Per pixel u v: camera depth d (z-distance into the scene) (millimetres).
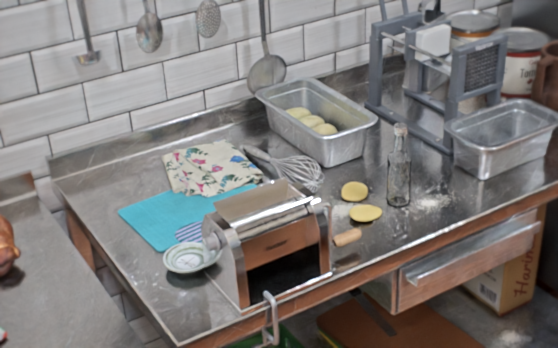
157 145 2037
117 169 1958
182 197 1830
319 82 2096
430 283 1799
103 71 1894
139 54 1924
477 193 1801
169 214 1773
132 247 1680
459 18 2313
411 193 1812
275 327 1509
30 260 1690
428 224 1707
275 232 1480
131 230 1733
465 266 1842
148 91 1980
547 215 2592
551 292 2898
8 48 1752
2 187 1866
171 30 1942
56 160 1906
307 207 1515
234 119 2129
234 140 2059
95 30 1840
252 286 1535
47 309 1553
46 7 1758
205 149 1976
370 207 1745
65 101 1875
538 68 1987
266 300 1499
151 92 1985
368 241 1664
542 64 1975
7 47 1750
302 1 2107
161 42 1887
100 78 1902
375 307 2438
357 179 1873
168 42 1952
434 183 1844
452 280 1838
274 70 2159
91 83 1893
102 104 1929
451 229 1696
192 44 1989
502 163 1842
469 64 1856
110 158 1981
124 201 1833
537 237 2367
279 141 2044
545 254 2655
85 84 1886
